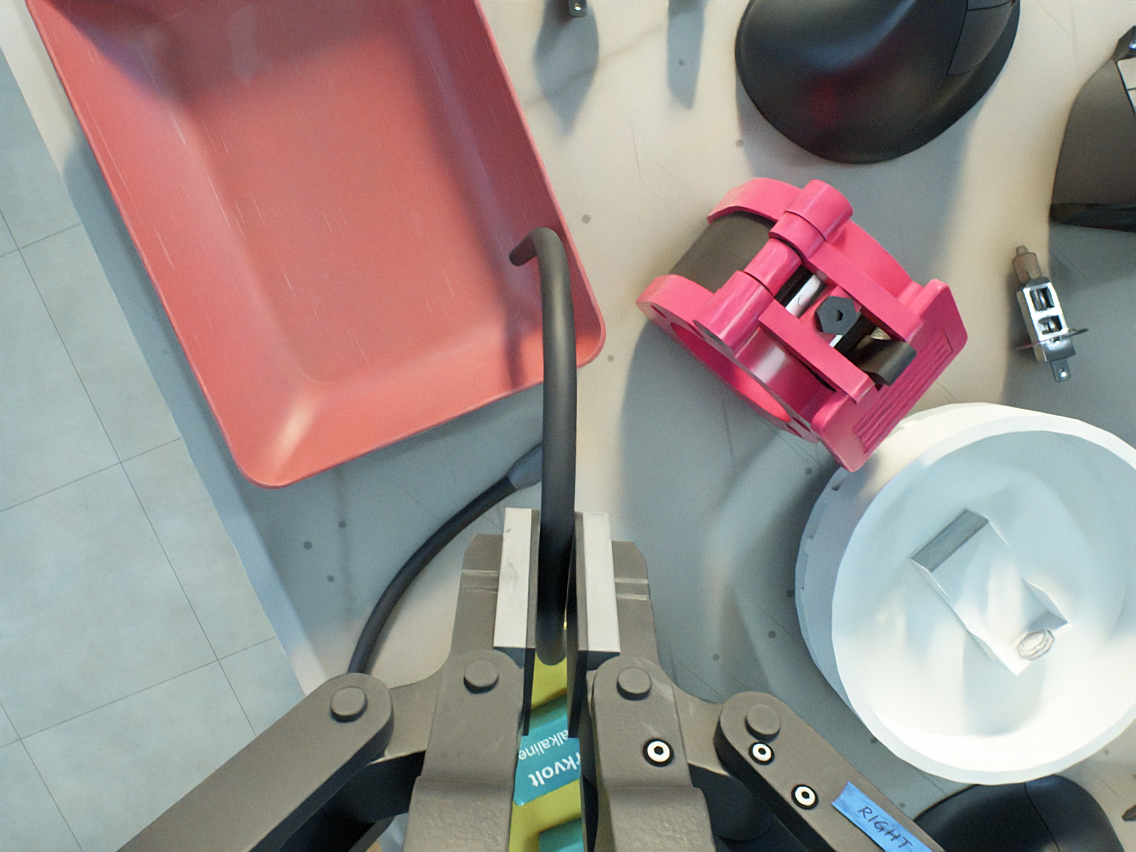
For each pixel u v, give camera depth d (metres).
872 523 0.263
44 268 1.034
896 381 0.227
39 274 1.034
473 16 0.252
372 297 0.286
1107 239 0.304
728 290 0.218
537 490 0.301
